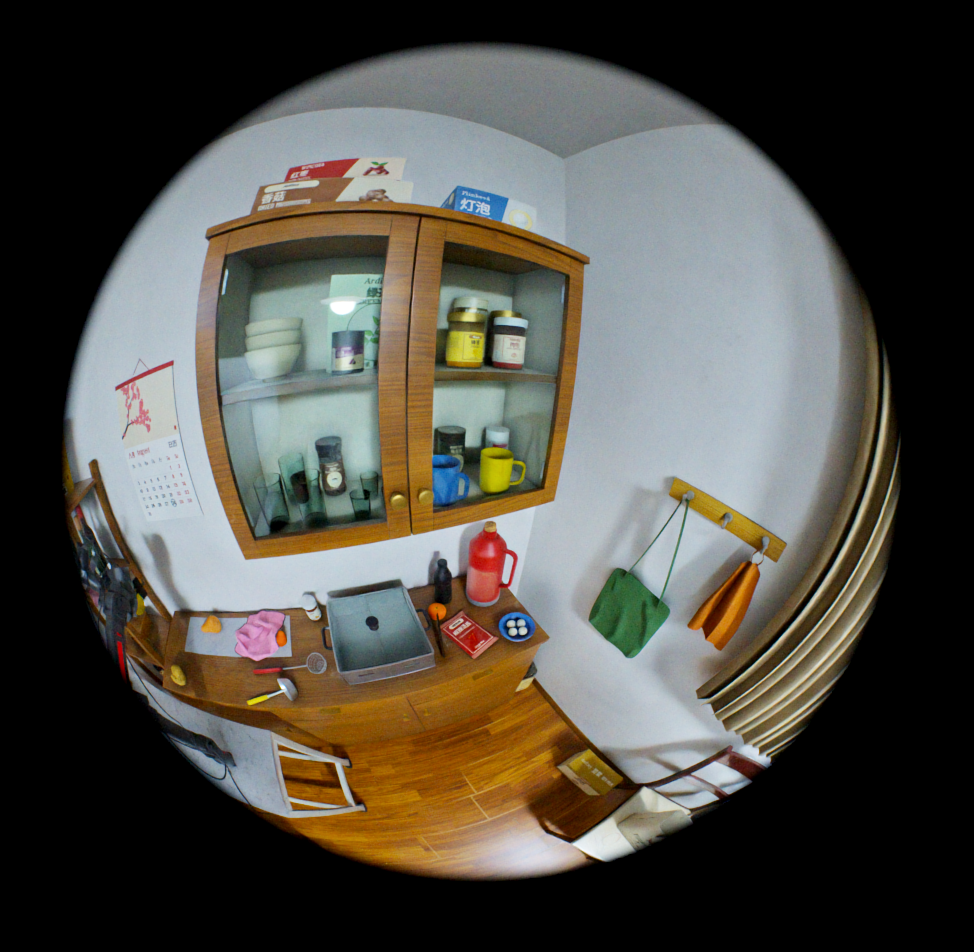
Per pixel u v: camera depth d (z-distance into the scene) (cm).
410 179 43.4
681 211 32.7
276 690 42.5
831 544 13.6
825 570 13.9
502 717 103.3
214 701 24.6
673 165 24.2
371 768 60.5
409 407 44.4
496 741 88.1
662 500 61.0
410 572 94.9
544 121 31.8
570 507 93.8
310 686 49.2
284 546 41.4
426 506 53.3
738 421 39.8
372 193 27.9
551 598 107.4
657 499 62.4
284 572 70.2
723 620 36.8
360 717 56.4
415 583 98.2
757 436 35.7
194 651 35.6
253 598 66.1
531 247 41.5
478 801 49.7
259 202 17.3
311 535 43.6
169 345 29.6
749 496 38.3
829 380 15.5
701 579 49.1
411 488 50.3
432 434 48.3
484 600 90.6
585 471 85.8
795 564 24.7
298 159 23.8
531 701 113.2
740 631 34.7
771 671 17.0
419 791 52.7
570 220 65.9
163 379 31.4
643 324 57.4
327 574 78.7
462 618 84.7
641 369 61.6
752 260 23.3
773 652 19.9
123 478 26.1
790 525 27.6
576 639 93.4
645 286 52.9
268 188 16.5
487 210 41.0
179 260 19.6
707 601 42.7
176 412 37.3
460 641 75.5
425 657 62.6
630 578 66.4
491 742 87.4
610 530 78.1
